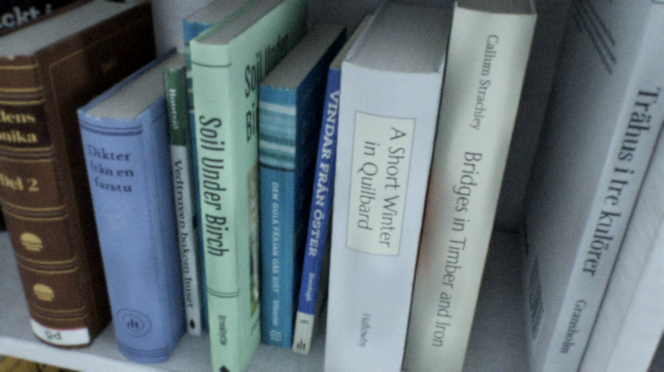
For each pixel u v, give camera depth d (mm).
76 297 425
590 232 351
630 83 307
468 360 458
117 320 427
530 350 455
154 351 433
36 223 392
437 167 362
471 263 386
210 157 339
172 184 406
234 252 372
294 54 413
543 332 419
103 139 351
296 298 450
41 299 425
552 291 410
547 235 457
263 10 383
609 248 353
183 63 371
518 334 485
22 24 391
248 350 434
